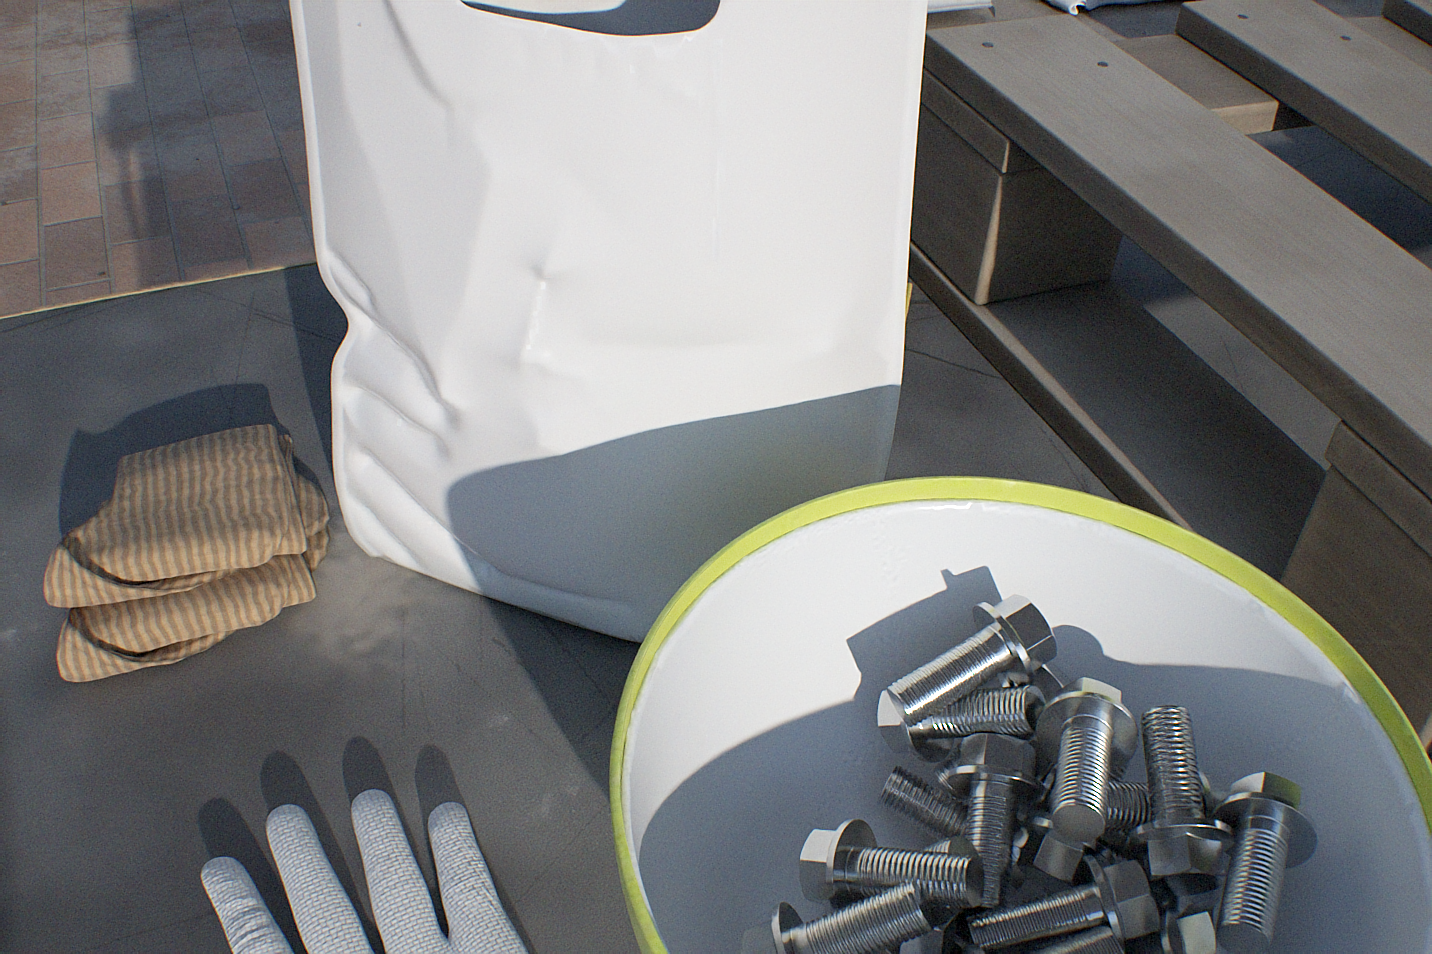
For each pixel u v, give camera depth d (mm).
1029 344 757
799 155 466
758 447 529
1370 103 726
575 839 522
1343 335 548
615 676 585
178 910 491
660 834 410
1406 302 570
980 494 461
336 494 667
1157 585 459
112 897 493
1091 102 703
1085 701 428
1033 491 459
